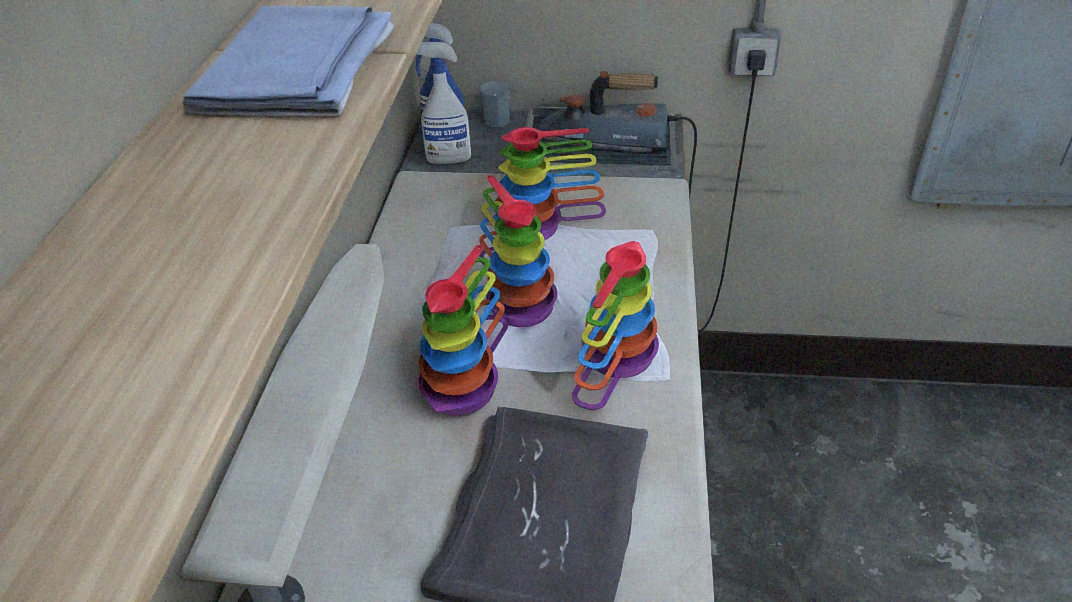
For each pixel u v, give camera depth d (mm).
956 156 1982
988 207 2124
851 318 2397
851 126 2019
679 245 1604
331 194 784
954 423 2396
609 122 1849
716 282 2361
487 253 1486
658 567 1088
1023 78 1846
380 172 1765
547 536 1088
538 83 2026
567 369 1360
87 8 794
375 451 1247
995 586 2013
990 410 2428
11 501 529
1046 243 2175
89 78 801
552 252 1599
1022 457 2298
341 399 1133
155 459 551
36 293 686
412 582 1082
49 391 601
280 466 1044
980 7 1759
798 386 2521
